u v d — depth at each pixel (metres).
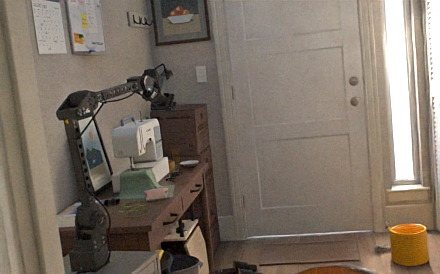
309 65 4.000
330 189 4.109
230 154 4.154
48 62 2.512
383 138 3.993
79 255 1.885
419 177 4.078
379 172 4.016
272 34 4.005
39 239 0.885
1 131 0.826
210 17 4.041
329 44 3.951
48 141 2.451
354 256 3.643
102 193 2.751
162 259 2.646
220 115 4.136
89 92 1.895
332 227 4.140
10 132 0.841
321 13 3.936
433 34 3.635
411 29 3.936
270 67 4.041
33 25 2.403
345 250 3.779
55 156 2.504
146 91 2.338
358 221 4.106
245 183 4.185
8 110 0.841
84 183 1.875
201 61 4.097
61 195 2.531
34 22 2.405
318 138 4.067
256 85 4.074
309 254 3.773
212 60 4.085
